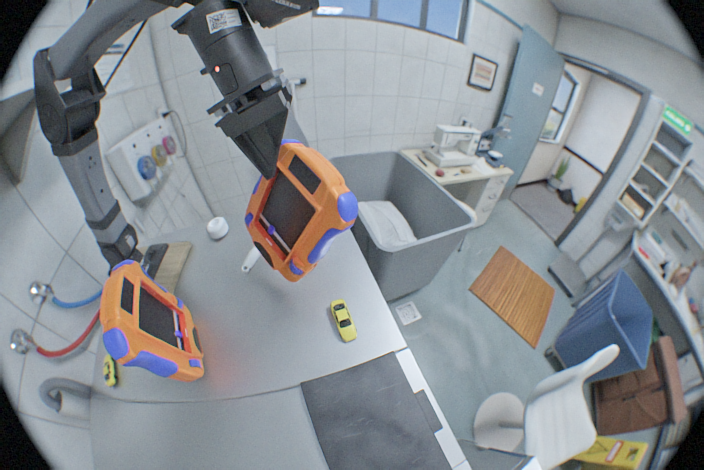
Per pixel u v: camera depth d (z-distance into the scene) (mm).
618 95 1124
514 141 1680
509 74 1274
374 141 1435
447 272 1630
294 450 168
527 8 746
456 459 154
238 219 479
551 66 1065
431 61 1081
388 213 1319
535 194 2749
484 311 1359
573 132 2241
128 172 410
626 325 643
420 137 1541
